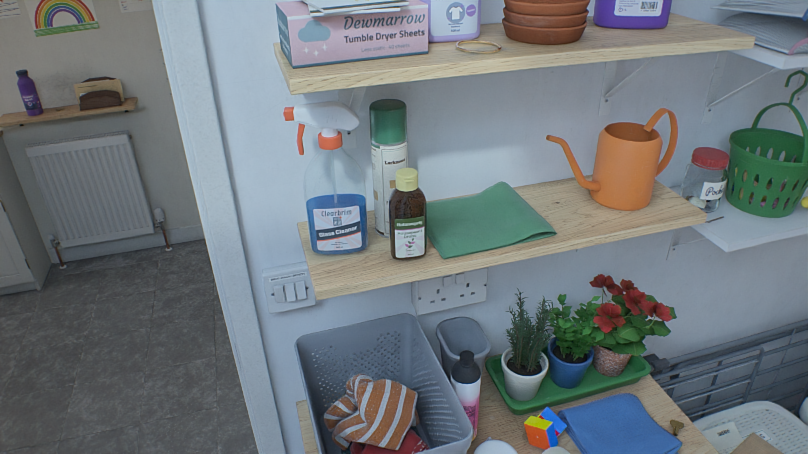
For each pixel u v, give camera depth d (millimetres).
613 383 1132
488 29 845
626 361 1169
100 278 3048
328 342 1062
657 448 1014
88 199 2971
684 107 1079
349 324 1105
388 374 1141
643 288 1309
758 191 1033
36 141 2841
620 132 1002
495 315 1209
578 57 733
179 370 2448
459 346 1179
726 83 1081
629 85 1018
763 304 1494
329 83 656
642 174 931
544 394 1158
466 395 988
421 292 1061
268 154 887
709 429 1381
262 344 1047
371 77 667
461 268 852
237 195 906
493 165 1019
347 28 677
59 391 2345
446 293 1080
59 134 2859
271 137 875
